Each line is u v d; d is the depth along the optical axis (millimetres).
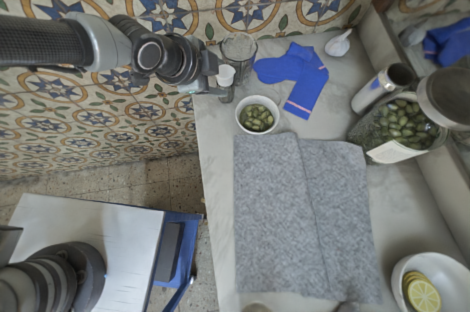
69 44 163
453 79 301
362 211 433
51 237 489
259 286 388
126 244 486
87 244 479
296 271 392
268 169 459
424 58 433
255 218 426
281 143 472
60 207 510
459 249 416
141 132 1001
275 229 420
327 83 534
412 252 413
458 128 287
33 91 630
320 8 517
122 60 197
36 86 612
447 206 422
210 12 479
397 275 358
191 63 272
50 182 1340
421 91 301
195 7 463
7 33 135
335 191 444
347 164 463
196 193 1331
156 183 1347
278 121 499
